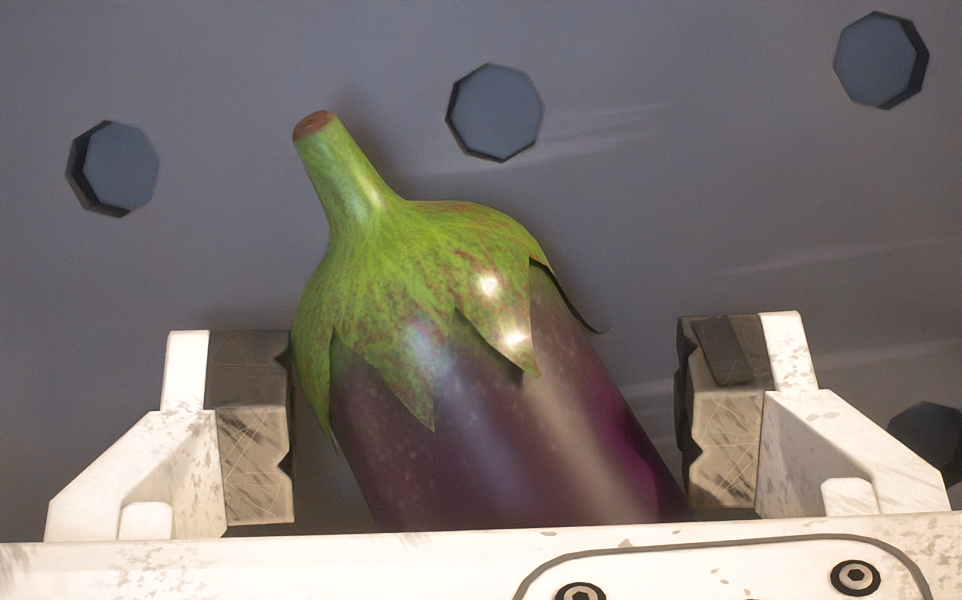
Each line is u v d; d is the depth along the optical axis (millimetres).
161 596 228
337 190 271
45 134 304
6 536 310
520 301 267
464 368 264
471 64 301
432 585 229
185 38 302
